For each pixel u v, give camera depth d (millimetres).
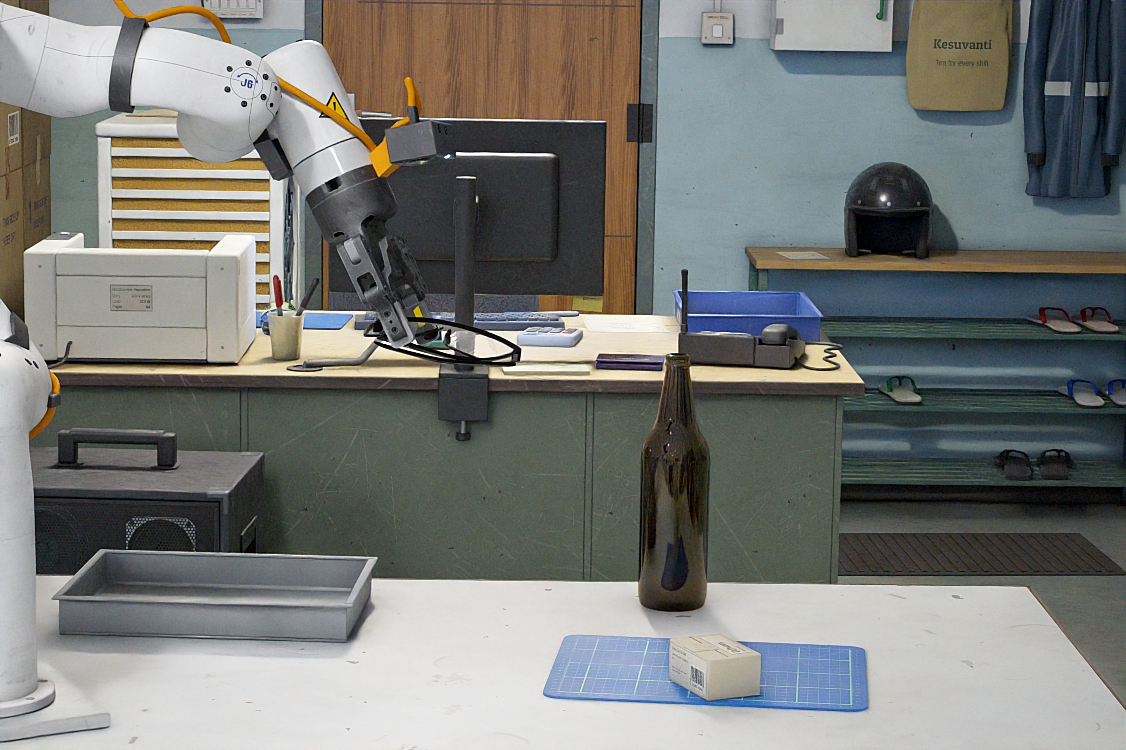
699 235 6787
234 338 4220
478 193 4256
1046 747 2254
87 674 2429
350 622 2580
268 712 2319
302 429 4191
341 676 2437
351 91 6707
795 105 6737
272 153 2345
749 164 6759
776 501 4226
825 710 2352
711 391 4164
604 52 6704
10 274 6036
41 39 2253
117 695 2363
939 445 6892
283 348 4285
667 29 6698
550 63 6706
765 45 6710
